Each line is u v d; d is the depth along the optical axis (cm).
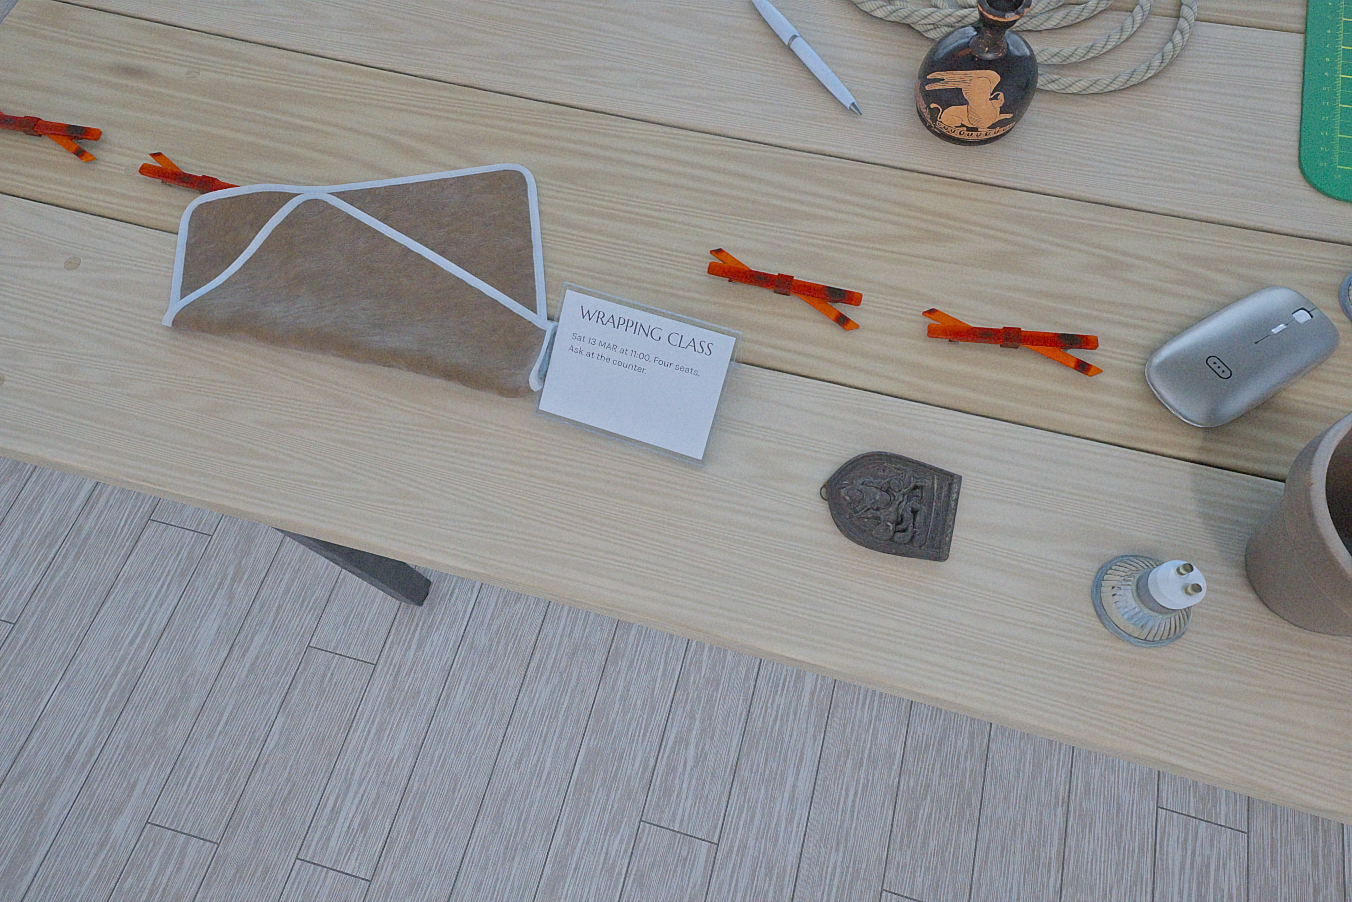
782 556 47.7
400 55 63.0
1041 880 106.8
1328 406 49.7
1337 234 53.9
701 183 57.6
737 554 47.8
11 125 60.7
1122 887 106.2
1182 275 53.4
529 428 51.3
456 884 109.2
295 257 56.1
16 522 130.4
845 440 50.1
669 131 59.4
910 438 50.0
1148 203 55.4
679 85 60.9
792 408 51.1
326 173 59.2
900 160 57.6
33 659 122.5
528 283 54.9
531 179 58.0
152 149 60.5
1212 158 56.5
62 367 54.2
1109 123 57.9
